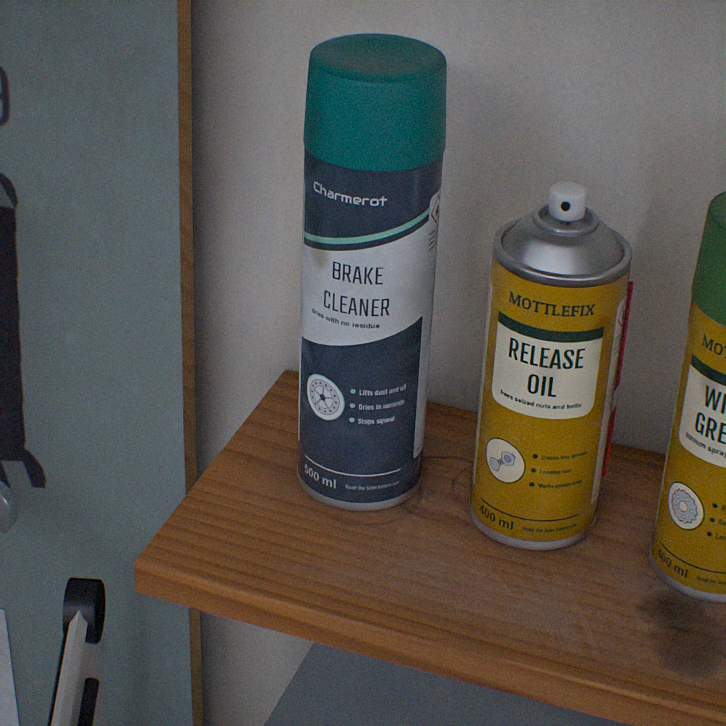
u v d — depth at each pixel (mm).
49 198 904
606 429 788
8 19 856
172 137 856
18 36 859
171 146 859
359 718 921
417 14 812
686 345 734
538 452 773
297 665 1062
